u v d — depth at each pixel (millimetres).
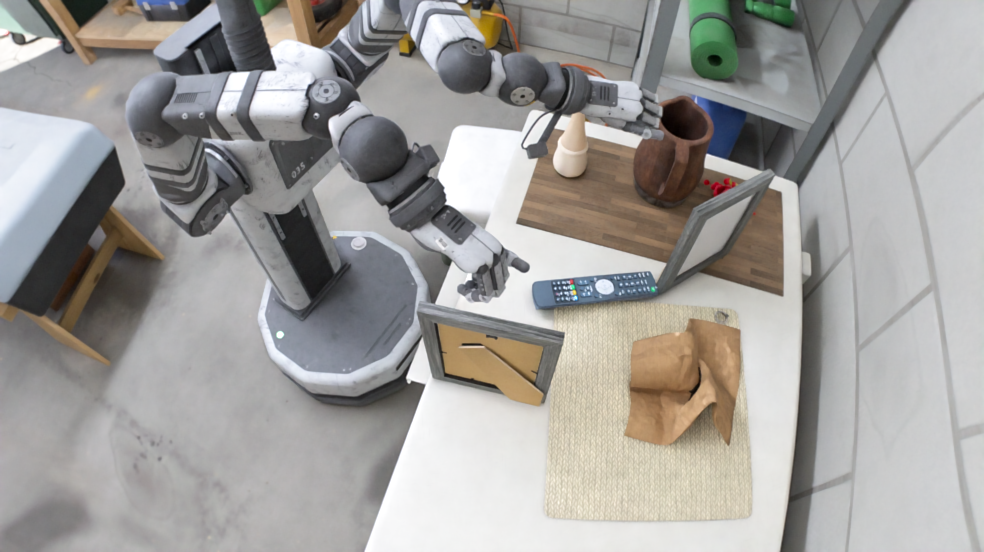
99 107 2481
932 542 485
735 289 911
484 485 753
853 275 877
